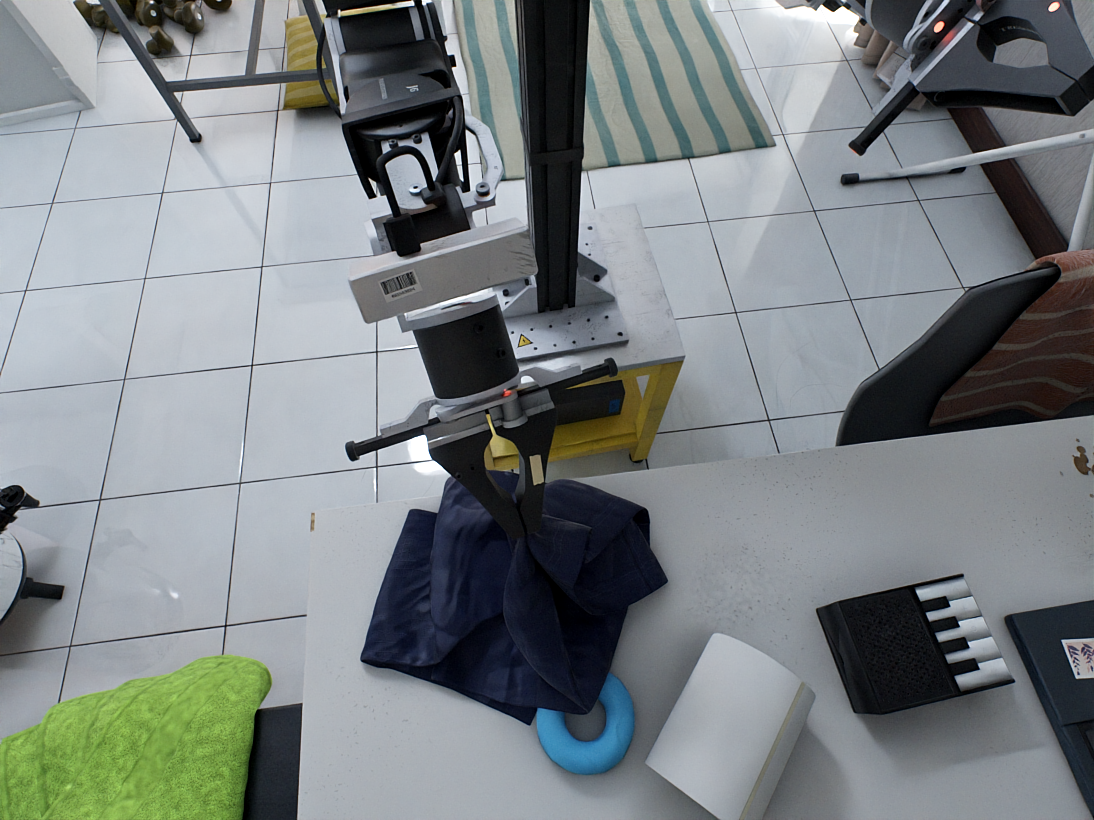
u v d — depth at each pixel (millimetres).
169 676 684
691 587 517
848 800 451
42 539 1290
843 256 1611
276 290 1568
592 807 449
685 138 1792
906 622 463
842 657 475
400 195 331
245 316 1533
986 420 833
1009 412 822
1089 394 775
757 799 390
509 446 1218
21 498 1155
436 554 504
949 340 661
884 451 570
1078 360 704
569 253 855
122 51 1982
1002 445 573
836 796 452
